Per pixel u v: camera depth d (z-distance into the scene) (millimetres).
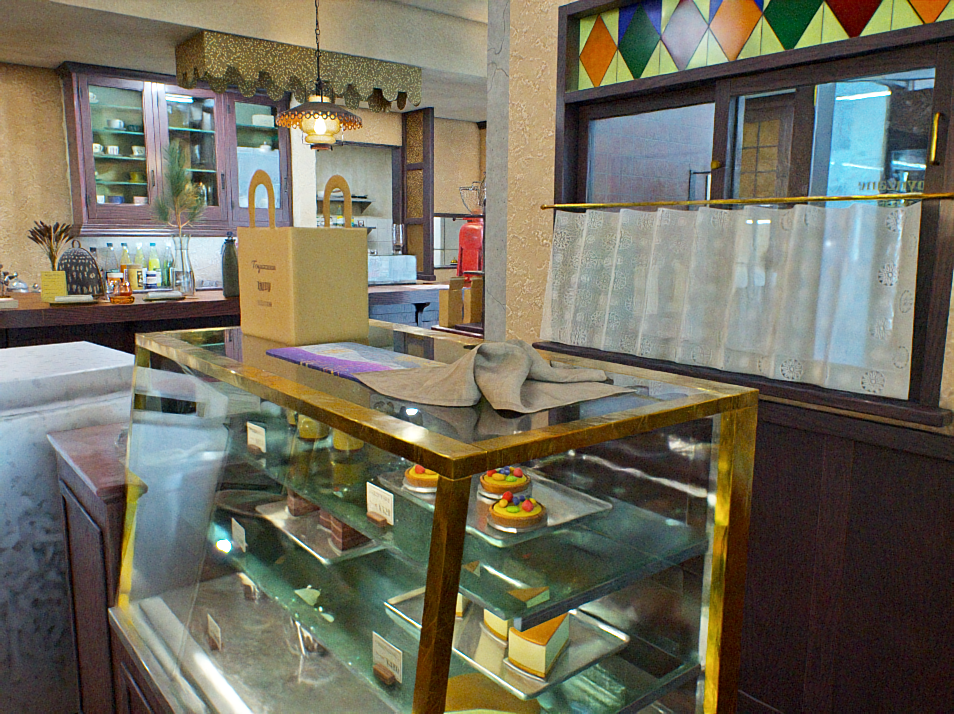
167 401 3088
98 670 1650
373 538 957
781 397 1841
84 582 1680
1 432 1835
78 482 1623
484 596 795
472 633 1025
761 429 1949
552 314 2519
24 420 1868
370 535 963
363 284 1372
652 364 2138
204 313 3376
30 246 4597
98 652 1630
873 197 1646
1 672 1900
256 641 1339
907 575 1699
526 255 2591
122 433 1749
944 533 1631
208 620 1341
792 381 1892
